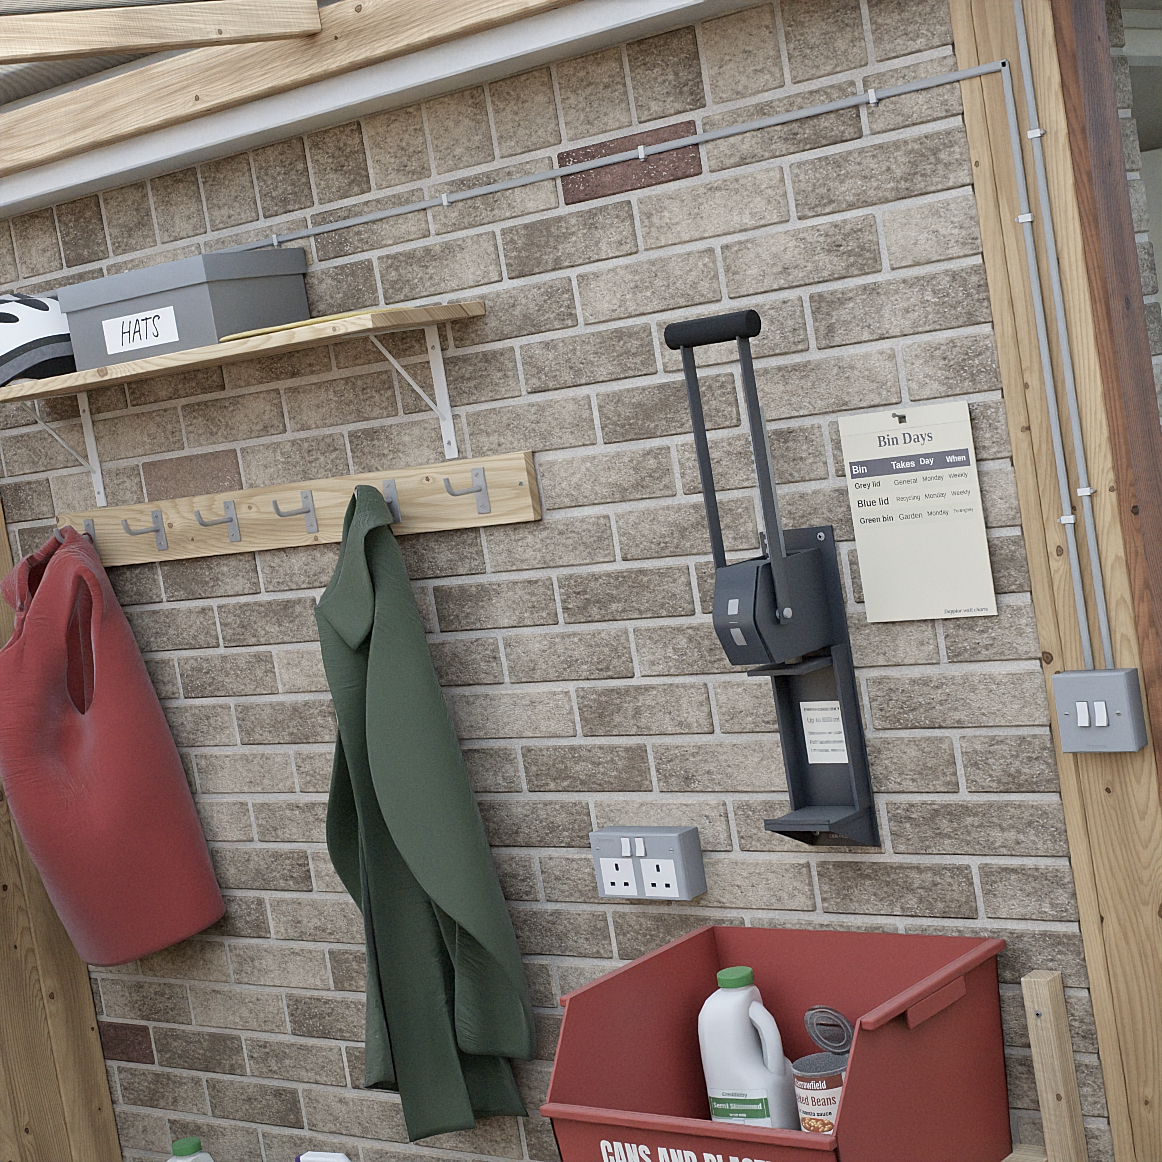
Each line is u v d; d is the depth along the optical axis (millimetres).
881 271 2613
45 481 3686
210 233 3335
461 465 3060
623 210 2832
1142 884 2530
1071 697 2506
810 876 2829
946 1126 2551
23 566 3531
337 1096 3485
